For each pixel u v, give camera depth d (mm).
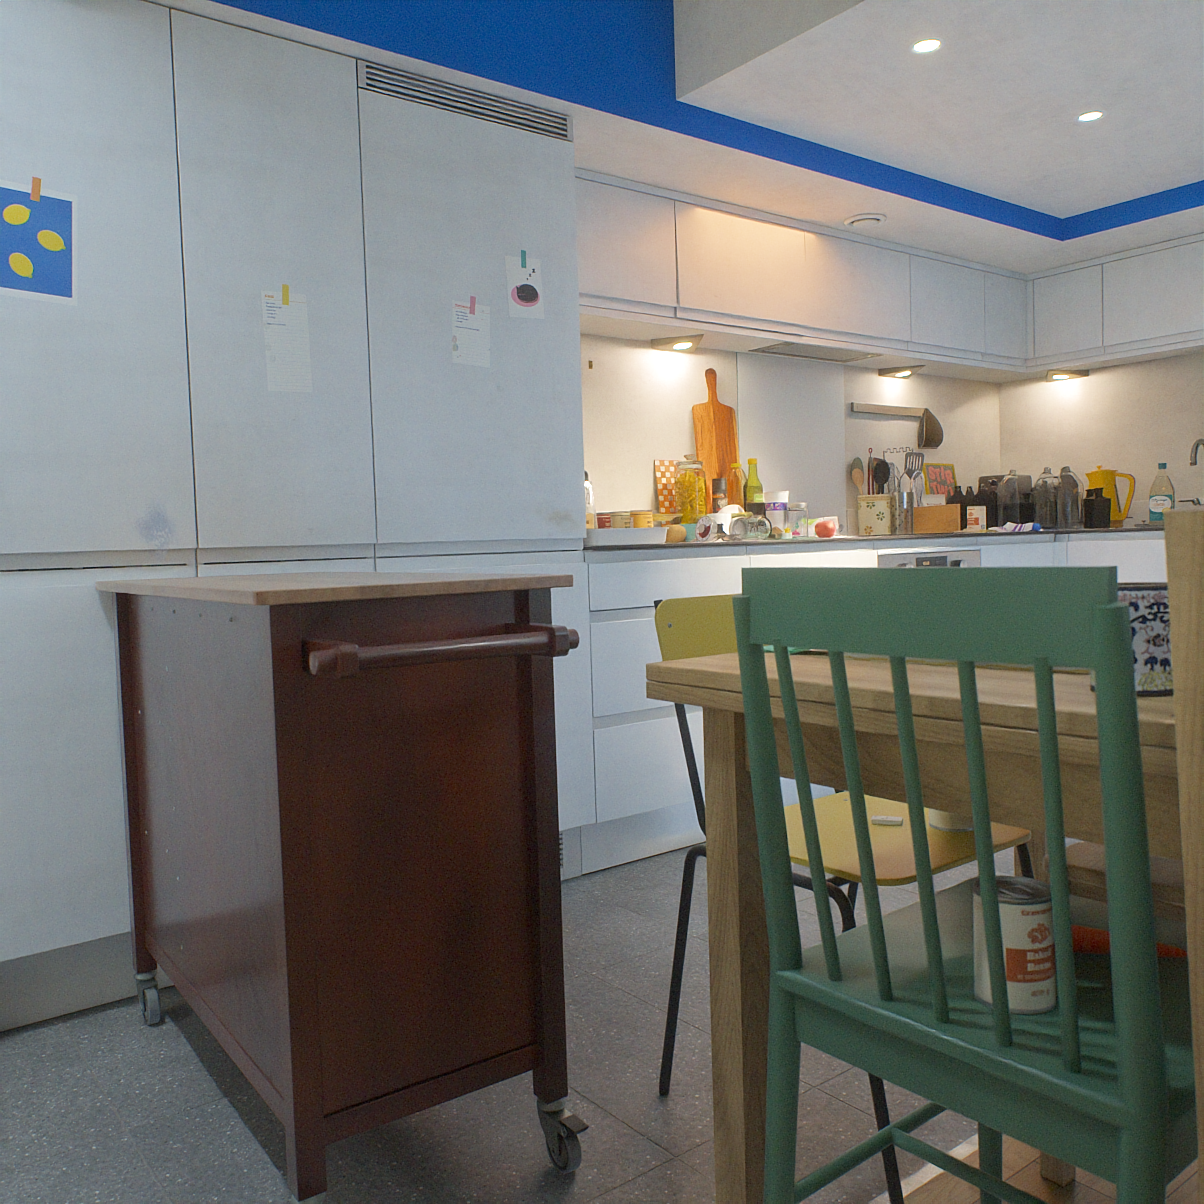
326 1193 1496
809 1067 1808
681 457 3854
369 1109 1388
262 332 2242
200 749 1655
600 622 2833
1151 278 4149
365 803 1378
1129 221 3857
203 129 2159
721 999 1349
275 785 1296
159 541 2125
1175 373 4446
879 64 2673
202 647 1612
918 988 1051
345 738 1359
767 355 4107
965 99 2906
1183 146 3320
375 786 1385
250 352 2228
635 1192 1476
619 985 2167
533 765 1505
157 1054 1930
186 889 1780
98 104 2038
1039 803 1004
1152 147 3320
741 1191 1340
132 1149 1623
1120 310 4251
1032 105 2962
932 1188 1464
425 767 1426
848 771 991
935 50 2594
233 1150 1611
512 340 2624
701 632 1771
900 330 4032
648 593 2913
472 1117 1683
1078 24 2494
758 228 3552
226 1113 1719
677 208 3331
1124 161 3440
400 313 2437
